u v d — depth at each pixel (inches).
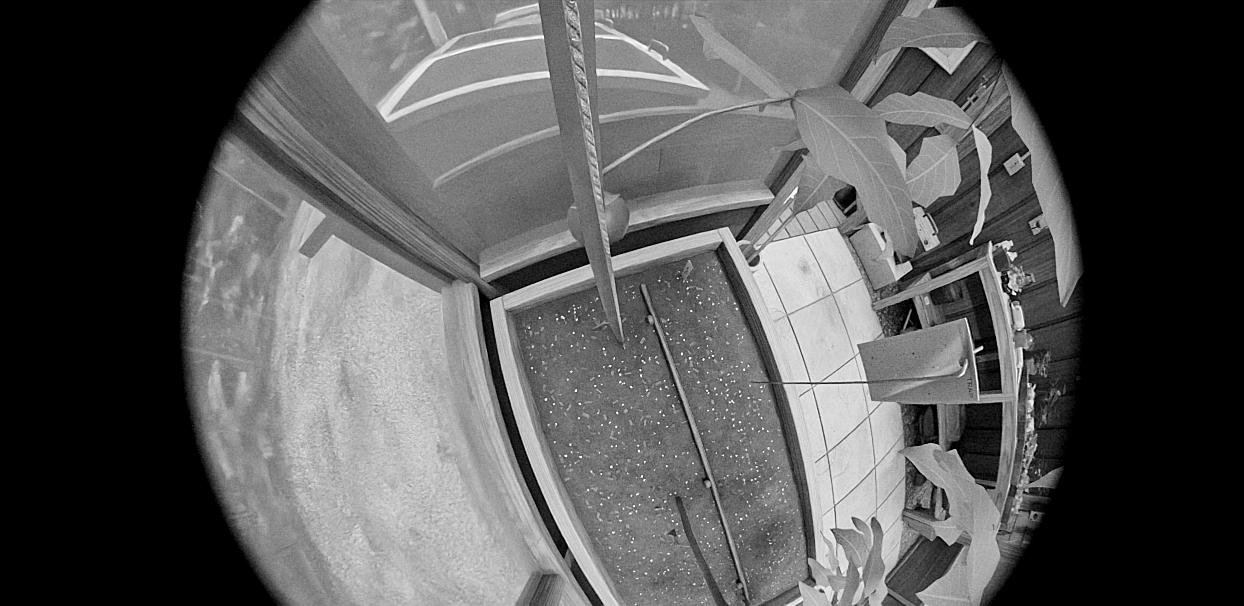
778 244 41.11
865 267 40.61
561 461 18.70
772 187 20.29
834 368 35.48
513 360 18.95
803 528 16.65
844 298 38.98
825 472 30.76
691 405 20.28
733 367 21.04
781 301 38.45
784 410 19.42
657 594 15.03
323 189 4.08
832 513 28.29
